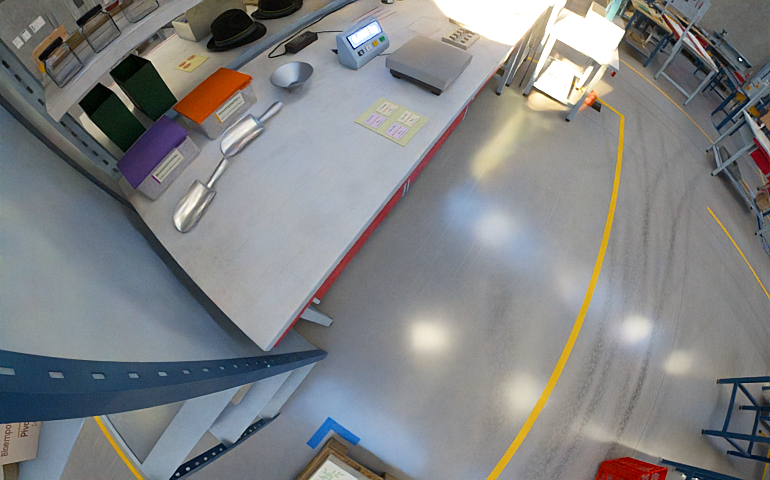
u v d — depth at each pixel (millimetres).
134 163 575
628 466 799
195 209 621
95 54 321
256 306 535
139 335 284
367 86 764
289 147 682
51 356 126
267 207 618
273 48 881
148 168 563
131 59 686
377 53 811
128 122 678
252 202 624
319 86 772
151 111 732
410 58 707
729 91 2677
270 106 747
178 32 991
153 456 400
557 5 1156
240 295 543
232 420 761
